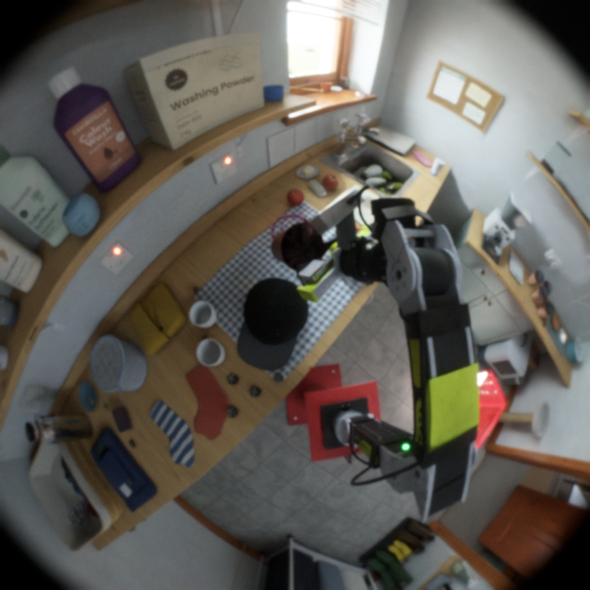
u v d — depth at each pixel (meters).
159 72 0.143
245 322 0.551
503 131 0.494
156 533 0.529
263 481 1.119
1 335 0.152
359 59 0.599
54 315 0.354
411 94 0.750
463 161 0.869
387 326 1.522
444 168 0.955
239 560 0.628
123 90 0.189
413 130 0.971
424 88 0.655
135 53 0.135
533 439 0.618
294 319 0.525
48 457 0.305
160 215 0.541
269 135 0.635
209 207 0.691
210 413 0.515
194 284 0.660
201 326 0.563
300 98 0.370
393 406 1.309
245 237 0.722
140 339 0.548
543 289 0.678
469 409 0.133
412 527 0.798
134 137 0.303
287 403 1.325
